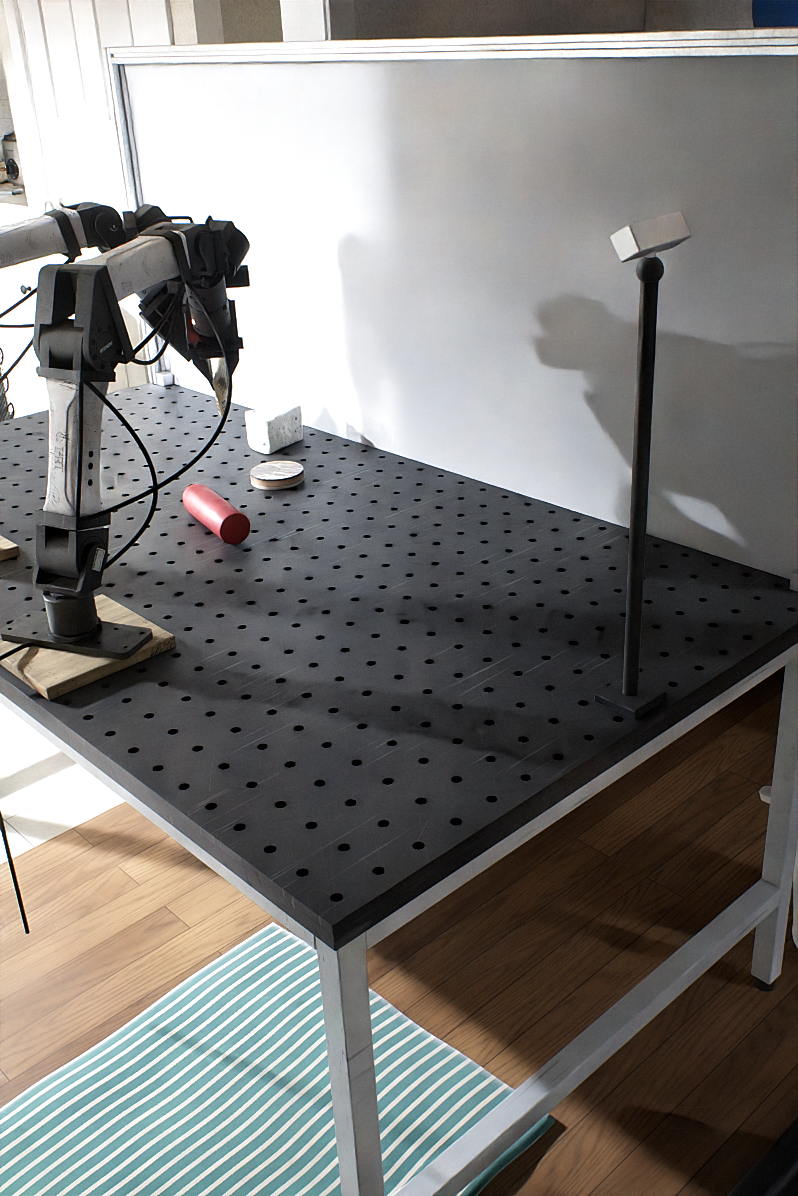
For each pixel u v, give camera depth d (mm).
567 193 1717
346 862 1152
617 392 1771
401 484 2062
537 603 1629
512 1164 1644
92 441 1496
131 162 2508
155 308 1828
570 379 1830
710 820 2306
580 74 1633
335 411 2295
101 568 1525
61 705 1445
